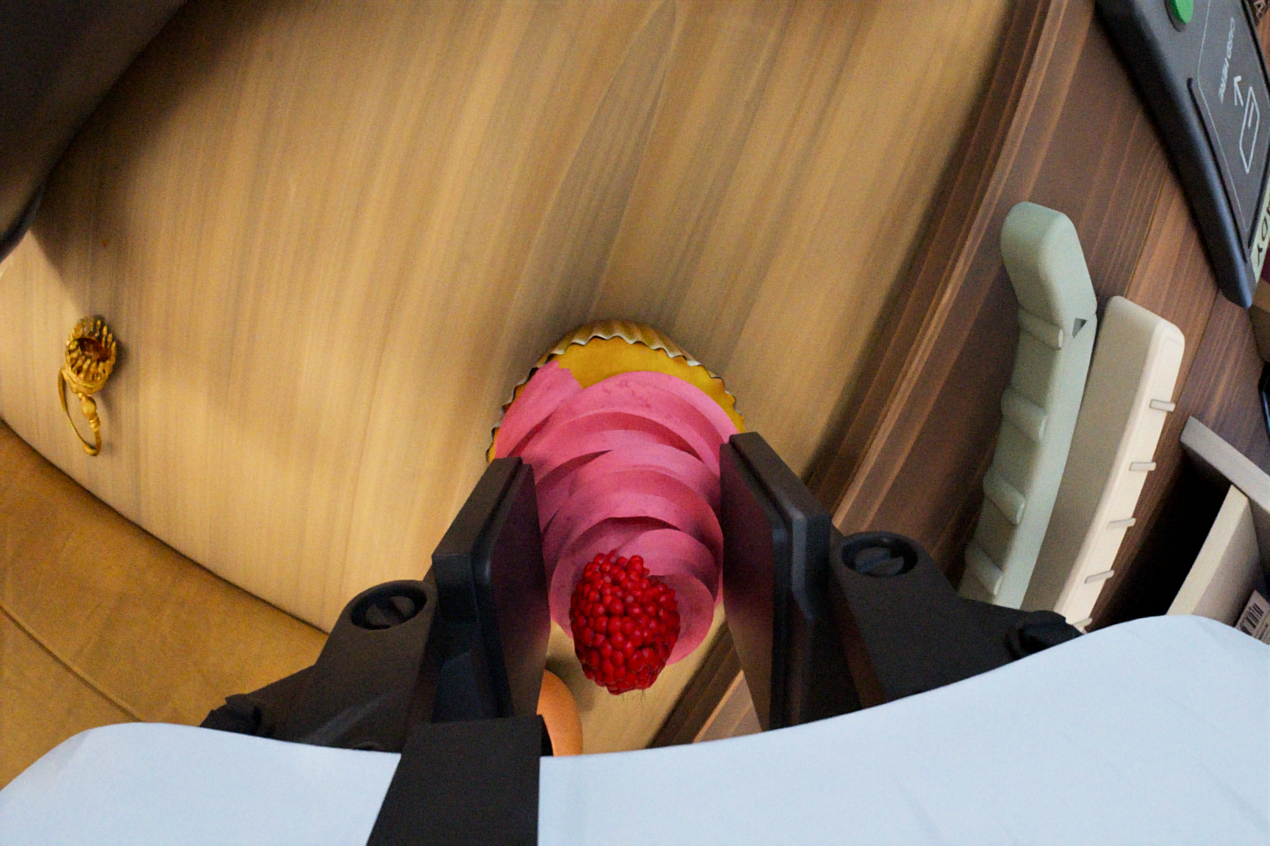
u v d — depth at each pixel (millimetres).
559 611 101
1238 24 80
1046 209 96
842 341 153
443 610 63
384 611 58
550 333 142
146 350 124
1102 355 124
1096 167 117
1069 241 92
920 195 140
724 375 152
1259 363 168
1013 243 102
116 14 55
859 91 128
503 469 91
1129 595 202
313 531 153
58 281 109
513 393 118
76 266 109
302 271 126
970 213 122
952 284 124
